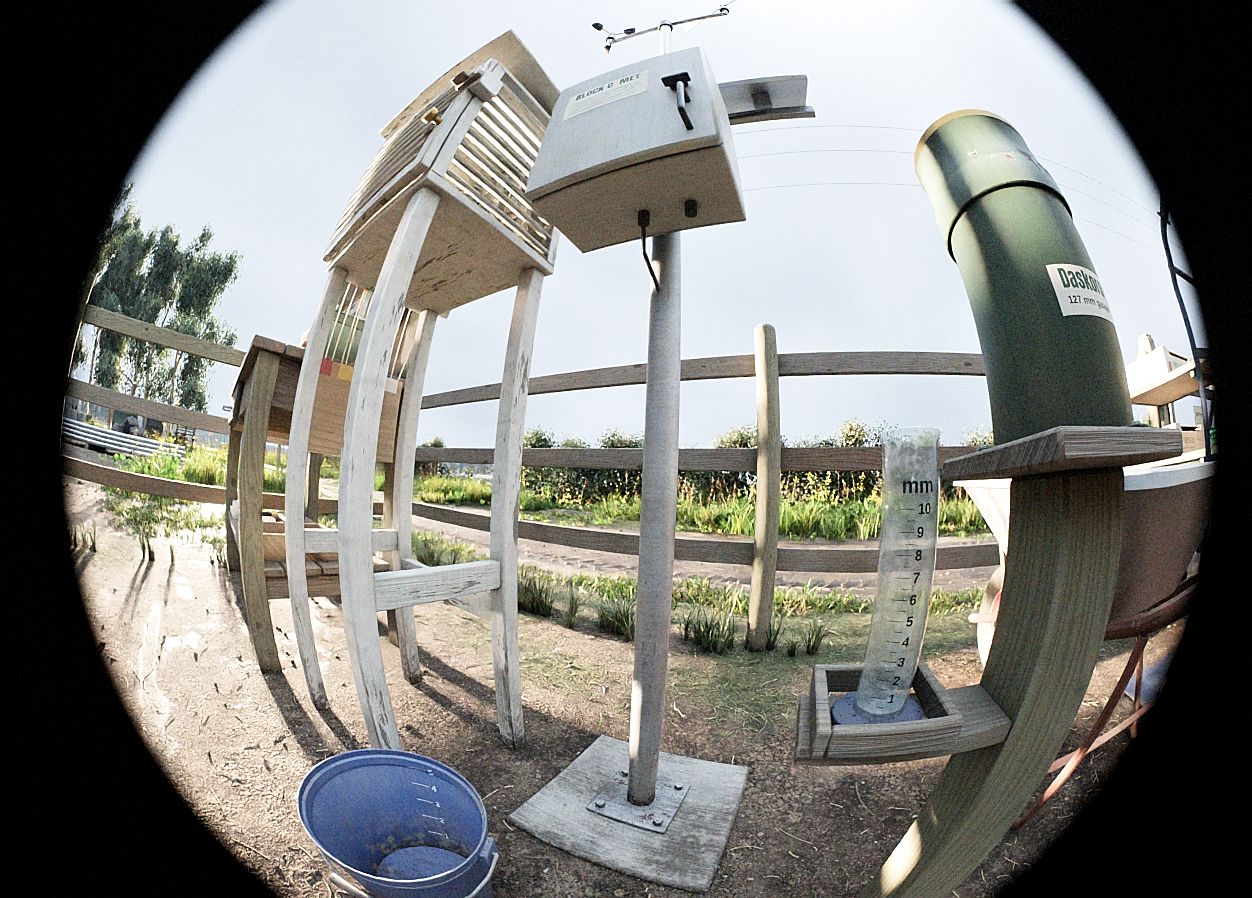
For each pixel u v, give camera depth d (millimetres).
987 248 144
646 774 421
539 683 872
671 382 500
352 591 339
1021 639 120
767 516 1199
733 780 476
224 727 187
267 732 272
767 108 542
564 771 499
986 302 160
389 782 249
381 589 387
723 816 377
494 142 530
